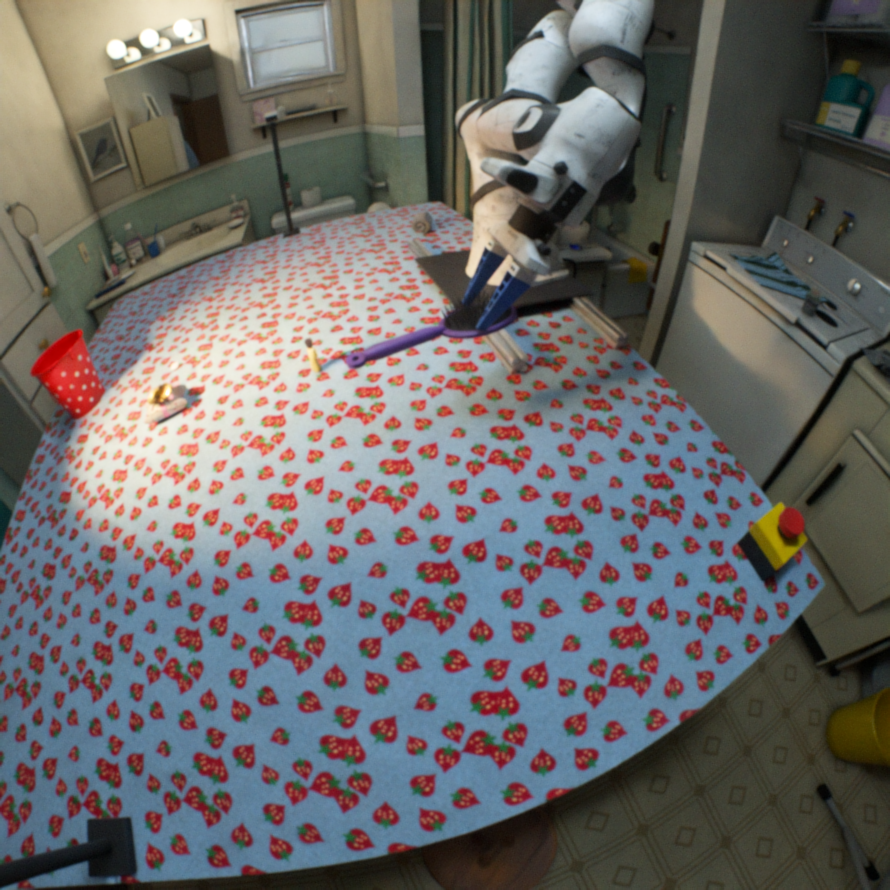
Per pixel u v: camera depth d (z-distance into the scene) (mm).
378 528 472
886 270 829
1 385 580
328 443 562
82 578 397
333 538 463
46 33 650
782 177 1029
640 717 308
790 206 1147
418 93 1143
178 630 371
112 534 452
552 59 454
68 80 831
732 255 1069
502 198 654
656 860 628
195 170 1519
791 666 964
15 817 167
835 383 799
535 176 348
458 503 493
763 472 1118
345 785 275
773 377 988
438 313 779
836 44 577
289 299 862
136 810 214
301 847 223
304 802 258
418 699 340
